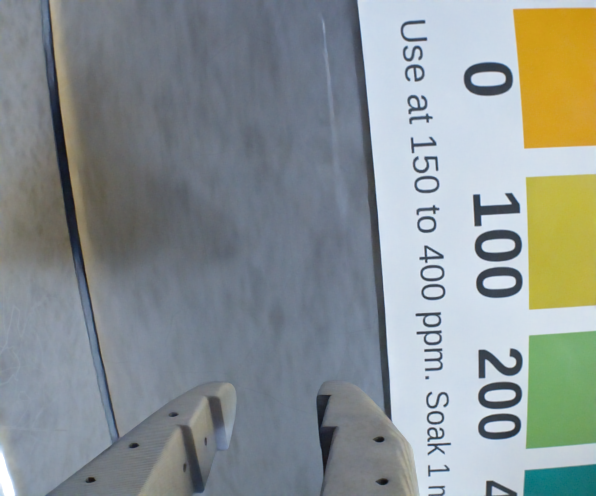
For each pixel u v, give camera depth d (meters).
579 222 0.144
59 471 0.149
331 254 0.158
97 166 0.162
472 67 0.139
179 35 0.150
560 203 0.144
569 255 0.146
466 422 0.160
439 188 0.147
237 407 0.172
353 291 0.159
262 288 0.163
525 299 0.150
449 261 0.151
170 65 0.153
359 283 0.159
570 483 0.160
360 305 0.160
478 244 0.149
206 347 0.169
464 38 0.138
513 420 0.158
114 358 0.174
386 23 0.140
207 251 0.163
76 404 0.160
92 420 0.167
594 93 0.136
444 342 0.156
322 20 0.145
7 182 0.137
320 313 0.162
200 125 0.155
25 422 0.137
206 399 0.119
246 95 0.152
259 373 0.169
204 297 0.166
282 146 0.153
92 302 0.171
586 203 0.142
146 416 0.177
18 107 0.141
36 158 0.148
